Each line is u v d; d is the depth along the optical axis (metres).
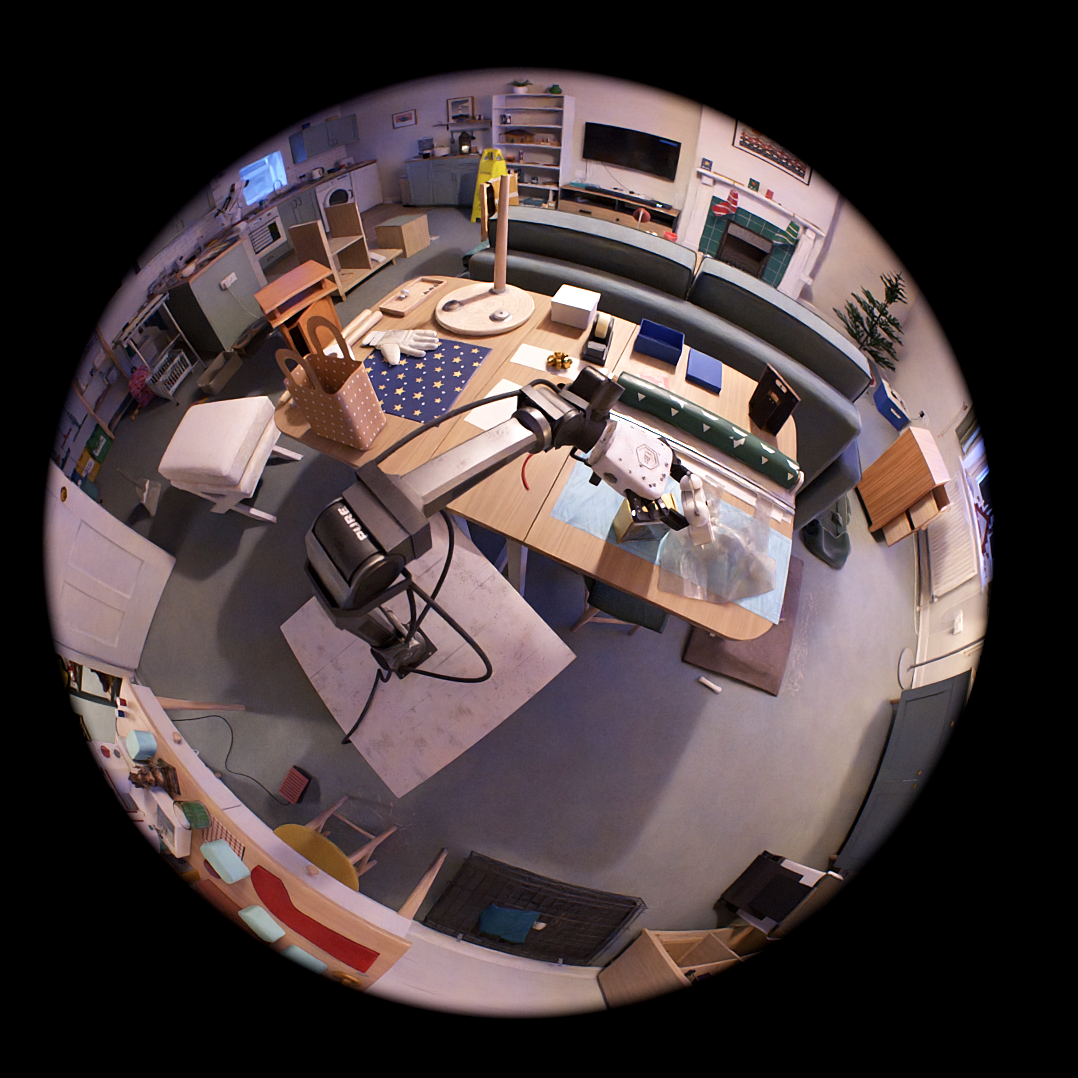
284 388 1.886
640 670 1.330
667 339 0.941
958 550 0.969
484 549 1.505
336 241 1.889
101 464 1.819
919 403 1.568
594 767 1.195
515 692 0.661
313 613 0.707
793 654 1.324
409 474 0.345
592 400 0.449
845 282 1.868
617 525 0.708
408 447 0.802
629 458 0.491
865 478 1.517
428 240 2.529
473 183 2.646
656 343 0.878
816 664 1.297
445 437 0.815
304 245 1.671
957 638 0.820
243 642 1.331
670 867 0.994
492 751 1.221
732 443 0.752
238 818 0.514
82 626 0.729
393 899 0.929
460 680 0.527
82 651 0.720
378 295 2.235
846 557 1.411
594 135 1.809
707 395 0.881
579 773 1.187
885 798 0.705
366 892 0.930
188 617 1.353
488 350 0.921
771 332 0.922
